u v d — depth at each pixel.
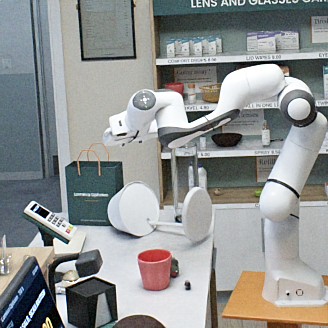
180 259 2.433
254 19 4.167
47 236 2.291
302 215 3.984
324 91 4.002
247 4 3.906
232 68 4.207
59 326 1.654
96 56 4.253
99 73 4.268
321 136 2.276
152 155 4.310
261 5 3.903
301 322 2.224
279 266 2.339
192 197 2.522
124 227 2.622
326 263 4.010
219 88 4.225
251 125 4.241
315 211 3.978
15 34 6.694
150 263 2.176
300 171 2.286
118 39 4.235
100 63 4.260
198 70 4.218
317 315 2.251
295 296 2.332
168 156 4.027
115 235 2.685
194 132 2.225
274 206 2.242
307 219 3.985
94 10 4.221
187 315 2.037
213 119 2.221
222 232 4.018
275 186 2.274
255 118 4.234
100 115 4.297
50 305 1.648
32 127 6.790
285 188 2.267
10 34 6.696
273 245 2.339
